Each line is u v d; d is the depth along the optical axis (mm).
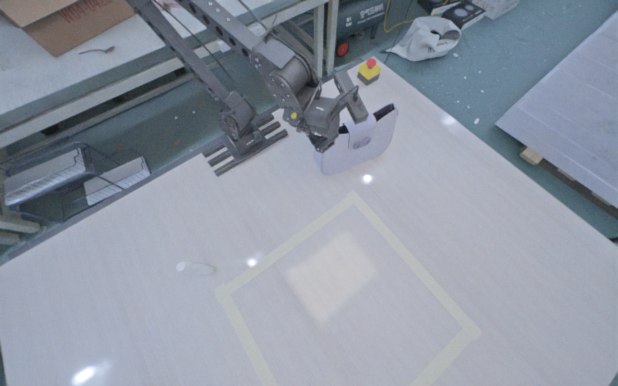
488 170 764
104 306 611
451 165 773
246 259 656
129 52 1005
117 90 1054
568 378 539
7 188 1207
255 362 558
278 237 681
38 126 979
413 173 763
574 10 2276
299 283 629
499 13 2195
